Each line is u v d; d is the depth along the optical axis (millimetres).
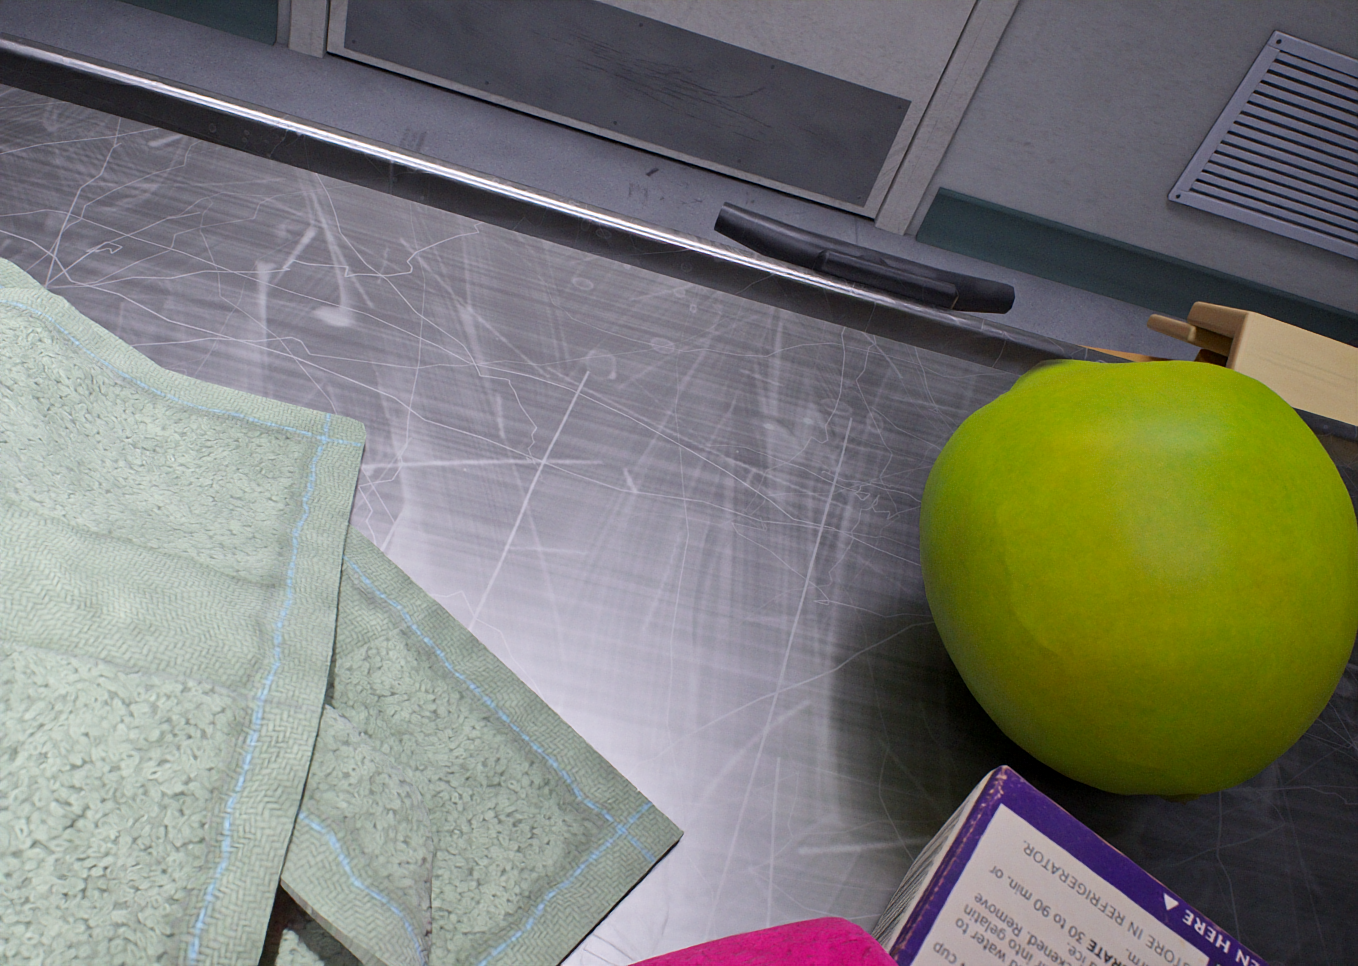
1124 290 2132
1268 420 174
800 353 272
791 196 2066
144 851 134
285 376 220
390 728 172
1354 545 178
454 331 242
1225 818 210
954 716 208
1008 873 151
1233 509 166
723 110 1957
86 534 159
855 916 176
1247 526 165
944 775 199
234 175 257
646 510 222
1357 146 1914
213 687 147
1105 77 1878
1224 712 167
